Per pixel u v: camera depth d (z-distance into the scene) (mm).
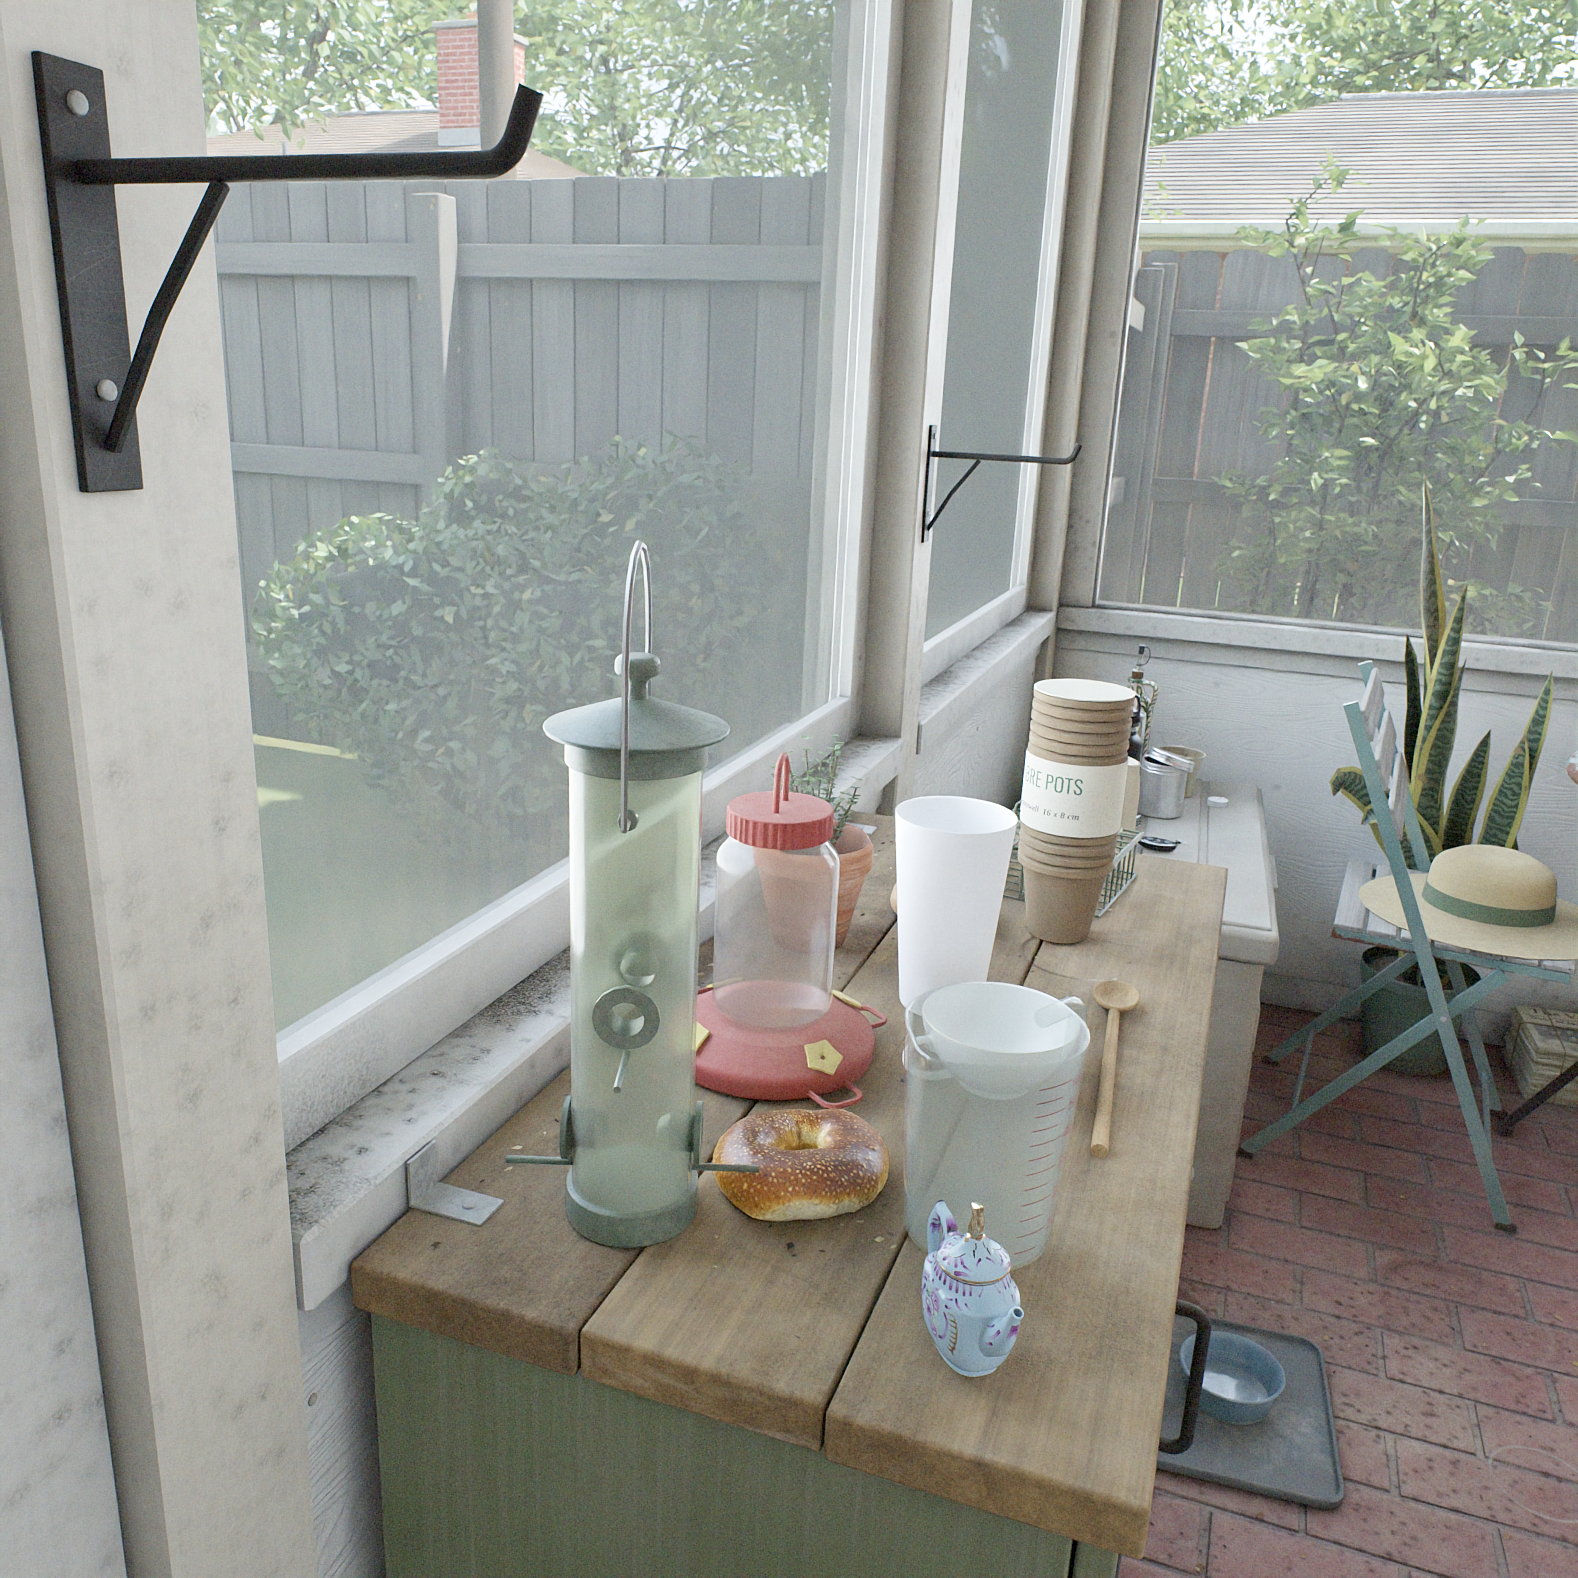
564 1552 683
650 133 1003
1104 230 2586
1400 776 2231
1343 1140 2333
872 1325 636
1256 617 2699
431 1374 684
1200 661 2727
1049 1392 598
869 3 1407
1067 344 2575
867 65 1424
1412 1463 1614
